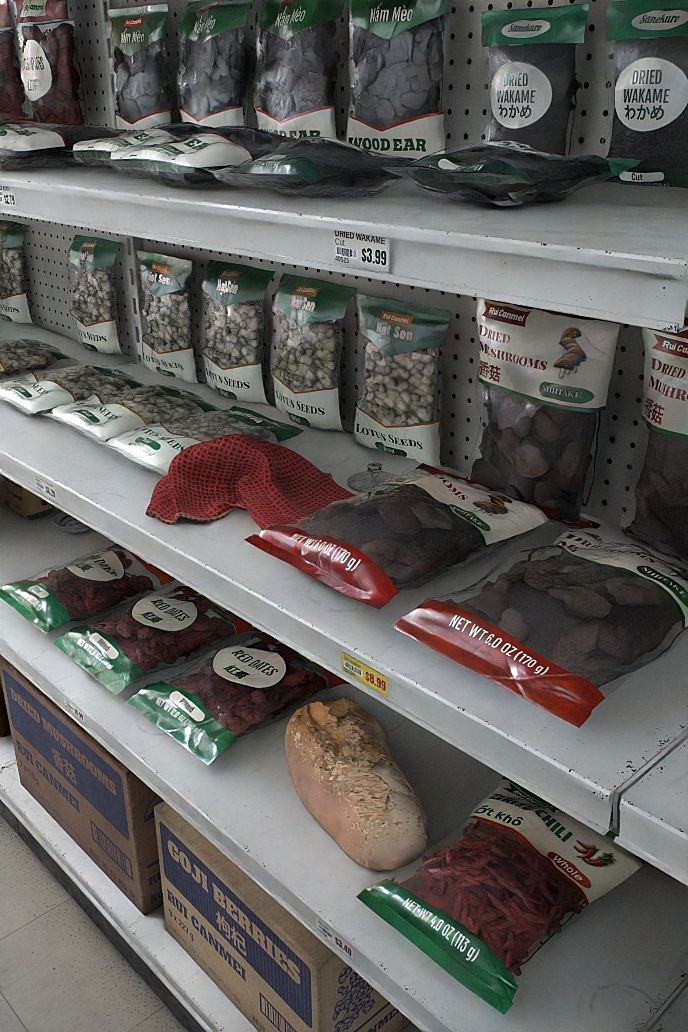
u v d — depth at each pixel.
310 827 1.109
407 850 1.022
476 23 1.003
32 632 1.518
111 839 1.440
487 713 0.722
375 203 0.761
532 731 0.701
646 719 0.714
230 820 1.121
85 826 1.512
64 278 1.846
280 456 1.126
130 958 1.552
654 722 0.710
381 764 1.080
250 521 1.051
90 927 1.639
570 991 0.904
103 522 1.112
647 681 0.759
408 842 1.023
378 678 0.799
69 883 1.681
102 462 1.224
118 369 1.640
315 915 0.998
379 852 1.017
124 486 1.148
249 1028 1.261
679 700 0.735
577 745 0.686
